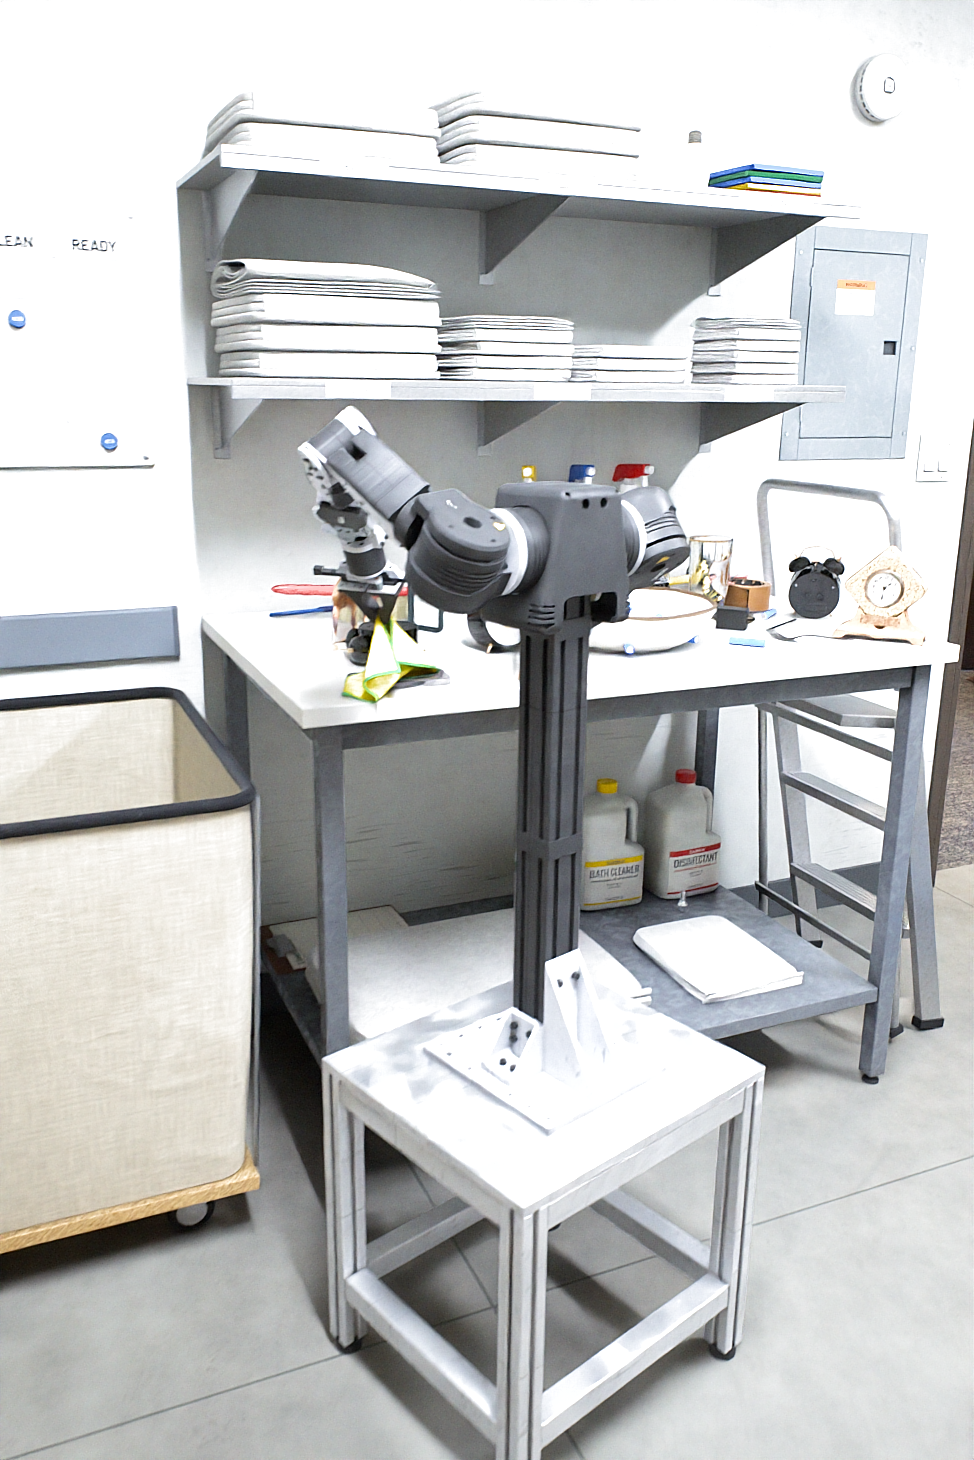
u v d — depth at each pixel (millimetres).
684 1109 1525
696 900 2758
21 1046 1710
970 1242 1985
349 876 2664
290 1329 1785
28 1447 1583
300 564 2439
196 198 2187
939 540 3100
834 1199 2086
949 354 2961
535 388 2118
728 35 2518
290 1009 2294
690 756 2957
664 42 2466
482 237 2413
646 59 2460
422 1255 1940
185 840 1720
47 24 2026
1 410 2137
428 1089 1561
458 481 2530
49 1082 1744
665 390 2224
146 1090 1813
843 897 2735
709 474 2772
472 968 2285
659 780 2938
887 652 2112
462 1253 1945
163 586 2341
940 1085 2432
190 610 2373
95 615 2284
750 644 2143
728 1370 1721
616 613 1446
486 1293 1861
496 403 2447
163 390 2249
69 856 1660
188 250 2204
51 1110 1759
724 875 3098
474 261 2423
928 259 2864
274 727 2506
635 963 2453
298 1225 2005
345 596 2056
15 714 2248
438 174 1956
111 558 2288
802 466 2870
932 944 2575
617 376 2186
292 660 1993
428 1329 1606
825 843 3210
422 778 2675
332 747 1767
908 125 2748
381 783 2638
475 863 2787
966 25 2742
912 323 2888
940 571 3128
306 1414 1639
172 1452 1578
